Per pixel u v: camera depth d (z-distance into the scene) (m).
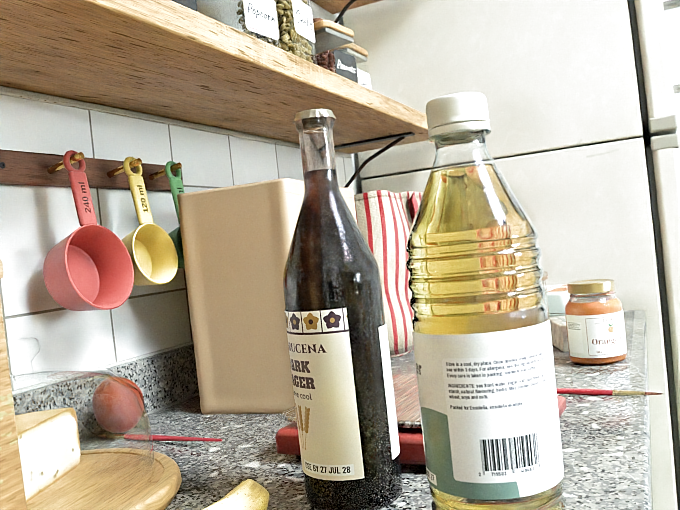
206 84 0.776
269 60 0.742
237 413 0.773
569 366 0.832
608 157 1.293
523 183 1.369
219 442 0.660
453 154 1.431
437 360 0.343
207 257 0.776
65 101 0.758
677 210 1.244
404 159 1.481
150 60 0.661
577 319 0.825
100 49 0.610
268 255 0.749
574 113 1.316
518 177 1.373
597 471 0.472
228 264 0.767
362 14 1.504
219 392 0.780
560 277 1.347
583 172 1.315
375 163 1.512
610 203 1.296
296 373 0.456
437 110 0.355
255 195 0.751
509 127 1.375
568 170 1.328
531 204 1.364
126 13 0.535
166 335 0.886
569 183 1.328
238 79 0.770
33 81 0.683
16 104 0.700
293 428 0.574
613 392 0.670
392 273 1.042
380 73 1.494
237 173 1.079
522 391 0.331
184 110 0.896
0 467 0.318
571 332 0.837
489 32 1.381
